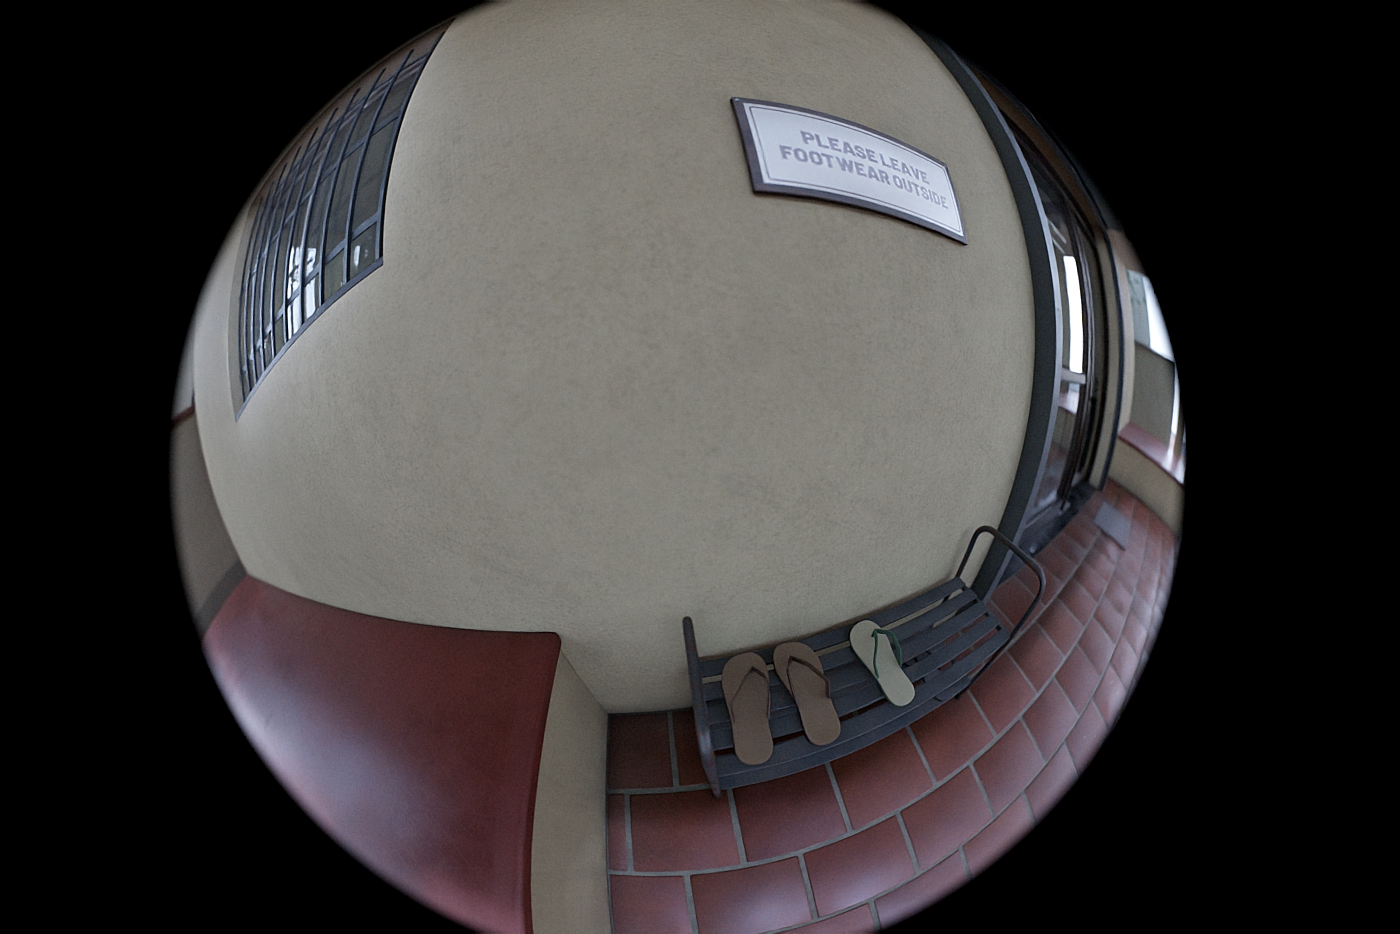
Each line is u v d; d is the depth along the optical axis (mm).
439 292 300
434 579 491
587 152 247
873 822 278
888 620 577
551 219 286
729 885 211
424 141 168
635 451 421
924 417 437
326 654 352
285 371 262
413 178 202
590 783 451
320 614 474
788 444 436
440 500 423
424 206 234
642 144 249
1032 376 416
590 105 206
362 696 299
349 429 350
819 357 387
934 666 420
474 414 377
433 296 300
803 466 453
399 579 489
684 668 646
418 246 262
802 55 138
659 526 472
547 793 298
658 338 364
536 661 482
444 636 518
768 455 440
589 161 254
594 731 599
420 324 313
